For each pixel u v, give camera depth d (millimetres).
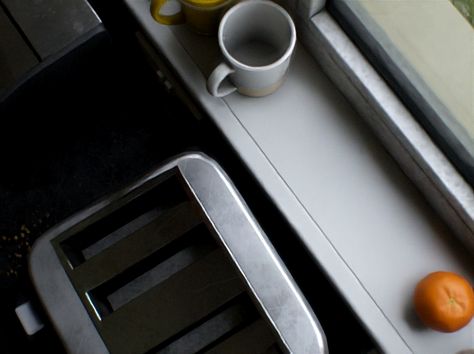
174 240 682
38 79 740
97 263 670
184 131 834
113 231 767
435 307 642
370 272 700
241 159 734
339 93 746
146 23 770
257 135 736
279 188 722
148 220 752
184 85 769
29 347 839
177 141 896
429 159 651
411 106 660
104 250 673
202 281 664
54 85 775
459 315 640
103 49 775
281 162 729
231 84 726
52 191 884
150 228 677
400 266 701
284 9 737
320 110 742
